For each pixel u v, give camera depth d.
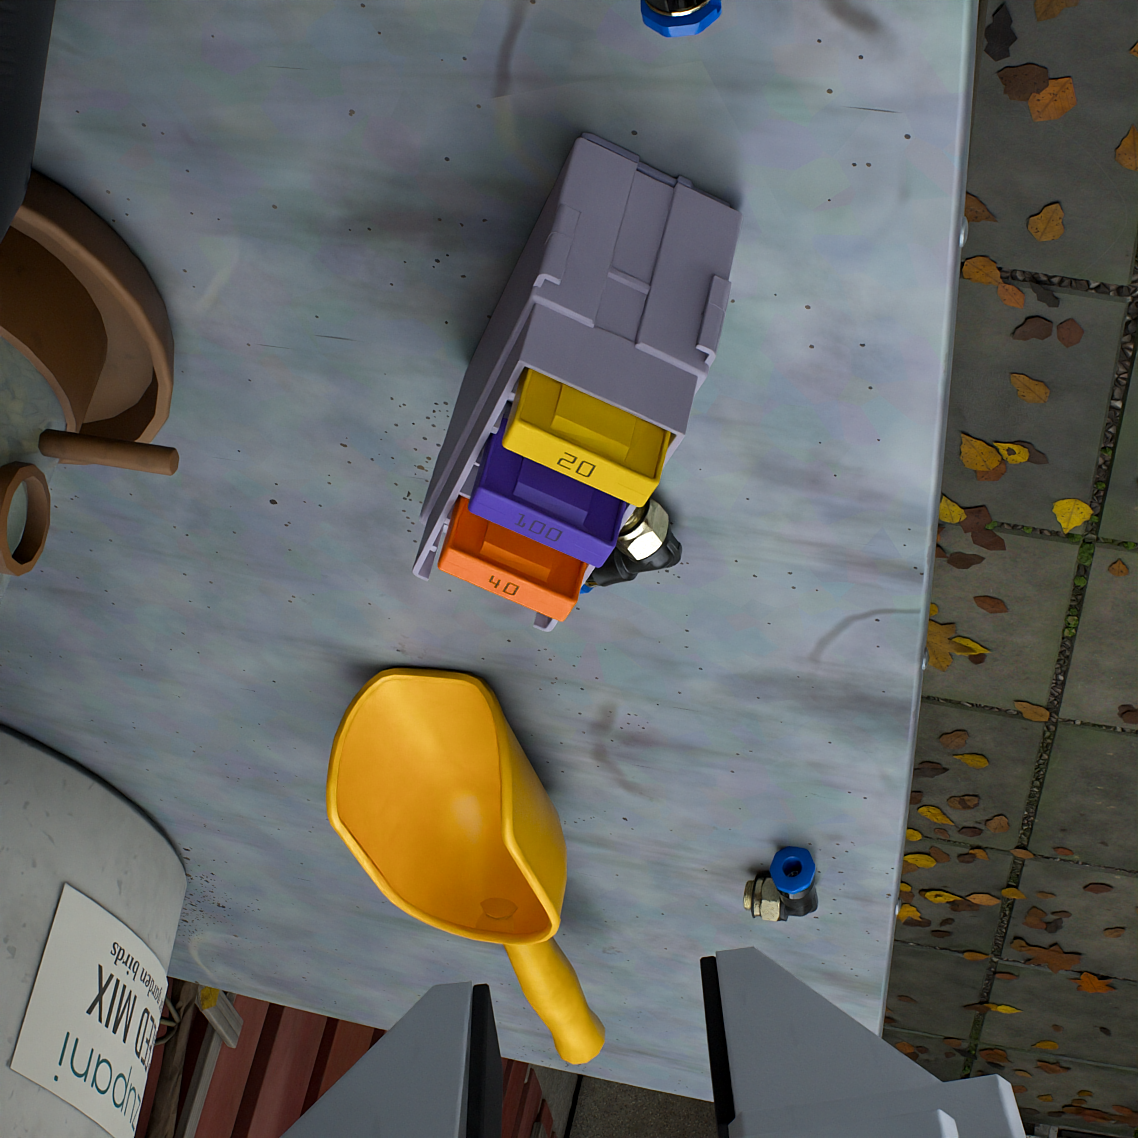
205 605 0.563
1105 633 1.978
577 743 0.573
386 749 0.581
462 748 0.591
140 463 0.414
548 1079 3.185
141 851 0.709
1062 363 1.651
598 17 0.335
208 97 0.378
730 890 0.634
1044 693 2.107
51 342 0.422
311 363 0.446
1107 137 1.420
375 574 0.520
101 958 0.678
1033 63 1.382
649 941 0.690
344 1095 0.200
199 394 0.469
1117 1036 2.880
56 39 0.374
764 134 0.348
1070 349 1.633
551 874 0.575
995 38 1.372
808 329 0.390
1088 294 1.573
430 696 0.567
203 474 0.501
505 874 0.617
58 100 0.390
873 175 0.349
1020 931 2.644
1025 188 1.491
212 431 0.482
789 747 0.540
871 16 0.318
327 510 0.499
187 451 0.493
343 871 0.713
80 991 0.666
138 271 0.425
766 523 0.452
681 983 0.718
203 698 0.618
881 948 0.643
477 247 0.396
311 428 0.469
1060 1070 3.054
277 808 0.678
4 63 0.332
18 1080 0.634
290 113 0.376
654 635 0.508
